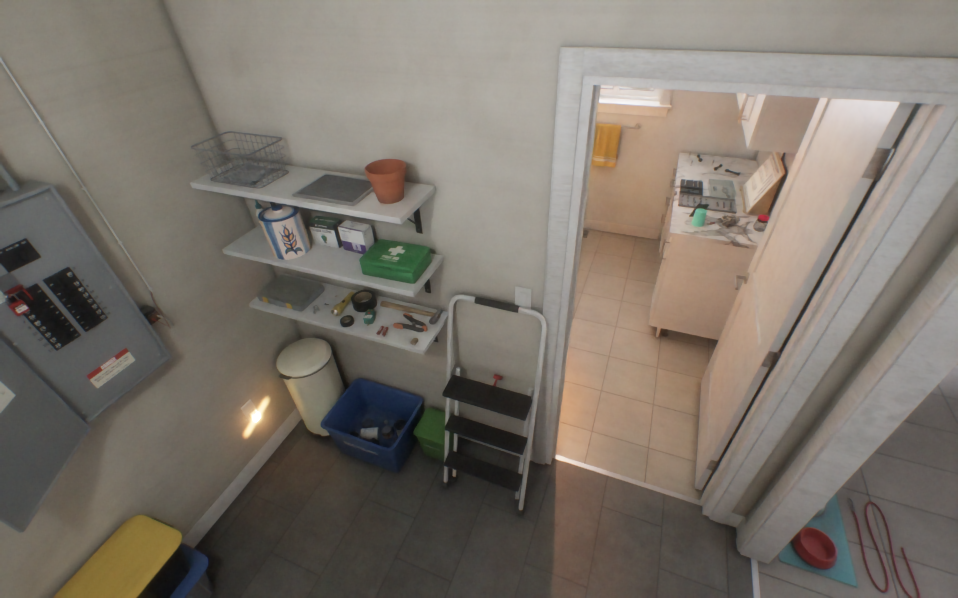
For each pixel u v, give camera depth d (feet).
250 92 5.663
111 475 5.904
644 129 12.587
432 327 6.535
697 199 10.205
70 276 4.795
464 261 6.058
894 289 4.250
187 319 6.477
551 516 7.596
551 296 5.800
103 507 5.891
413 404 8.629
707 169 11.517
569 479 8.106
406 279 5.611
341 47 4.838
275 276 7.910
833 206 4.630
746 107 8.860
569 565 6.992
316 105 5.412
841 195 4.490
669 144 12.583
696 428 8.851
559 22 3.936
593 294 12.301
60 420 4.836
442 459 8.413
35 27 4.328
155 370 5.860
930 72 3.220
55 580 5.519
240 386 7.671
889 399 4.457
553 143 4.614
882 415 4.596
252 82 5.557
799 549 6.966
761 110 7.326
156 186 5.691
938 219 3.783
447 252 6.073
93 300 5.050
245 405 7.844
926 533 7.176
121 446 5.950
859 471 8.033
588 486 7.990
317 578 6.972
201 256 6.481
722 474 6.896
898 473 7.978
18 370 4.435
